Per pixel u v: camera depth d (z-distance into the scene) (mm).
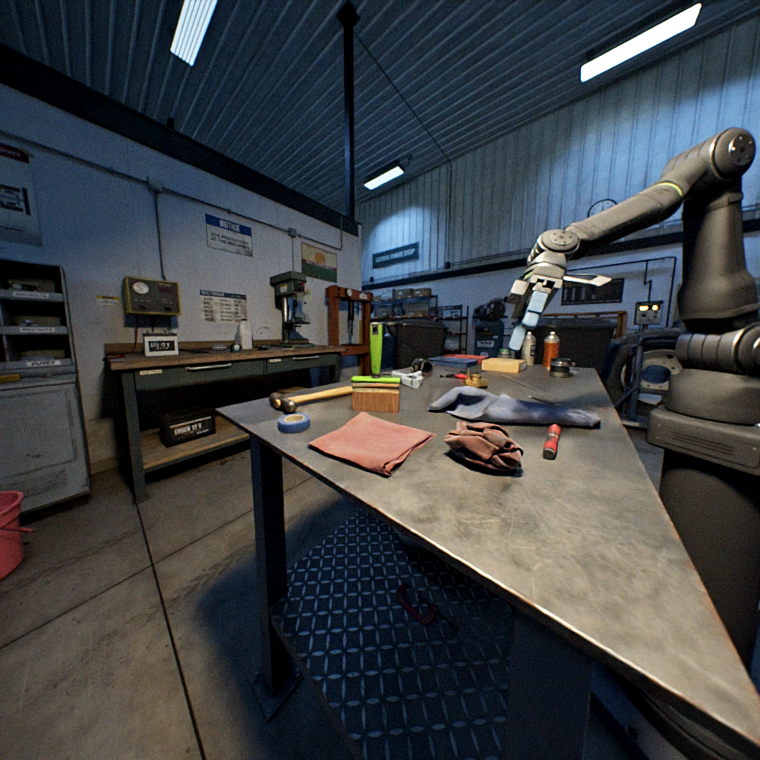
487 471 346
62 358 1629
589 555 216
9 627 860
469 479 327
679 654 149
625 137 4302
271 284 2753
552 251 477
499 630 610
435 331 2877
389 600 678
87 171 1690
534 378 1033
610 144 4428
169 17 3456
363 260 8542
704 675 140
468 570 207
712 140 485
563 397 734
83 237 1697
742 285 516
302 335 3111
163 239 2020
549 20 3495
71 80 1595
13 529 1024
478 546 225
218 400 2420
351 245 3657
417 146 5829
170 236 2053
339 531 913
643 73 4111
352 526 936
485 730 457
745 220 3584
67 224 1641
